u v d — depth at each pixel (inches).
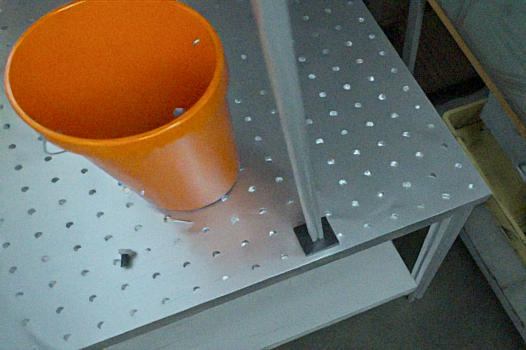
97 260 32.13
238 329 54.08
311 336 62.89
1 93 37.34
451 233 41.48
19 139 35.77
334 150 35.30
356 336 62.84
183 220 33.04
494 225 57.69
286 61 16.28
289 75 16.92
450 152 35.15
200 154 27.20
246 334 53.86
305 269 33.05
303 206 27.74
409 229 34.03
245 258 32.11
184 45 28.69
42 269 31.92
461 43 39.03
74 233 32.89
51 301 31.09
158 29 28.19
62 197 33.94
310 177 23.97
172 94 32.83
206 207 33.59
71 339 30.15
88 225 33.11
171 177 27.82
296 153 21.50
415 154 35.12
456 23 39.18
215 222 33.14
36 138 35.80
